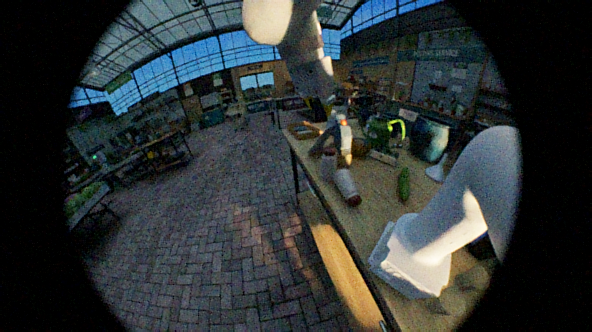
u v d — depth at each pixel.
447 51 0.877
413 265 0.116
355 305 0.448
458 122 1.086
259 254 0.955
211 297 0.628
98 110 2.674
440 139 0.319
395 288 0.137
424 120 0.362
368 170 0.428
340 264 0.670
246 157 2.464
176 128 2.256
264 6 0.068
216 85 5.540
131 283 0.523
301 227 1.148
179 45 3.608
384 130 0.468
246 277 0.788
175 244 0.990
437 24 1.283
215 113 5.935
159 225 1.185
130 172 2.091
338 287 0.554
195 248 0.978
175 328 0.371
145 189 1.944
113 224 1.088
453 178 0.084
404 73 3.134
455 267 0.113
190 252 0.937
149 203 1.553
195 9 2.293
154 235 1.049
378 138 0.501
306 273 0.796
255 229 1.171
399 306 0.111
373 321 0.352
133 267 0.663
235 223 1.240
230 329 0.457
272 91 11.495
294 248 0.983
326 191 0.375
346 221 0.282
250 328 0.477
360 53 4.634
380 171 0.414
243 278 0.780
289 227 1.167
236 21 3.707
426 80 2.483
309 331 0.456
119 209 1.411
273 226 1.187
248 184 1.765
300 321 0.516
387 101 2.451
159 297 0.522
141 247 0.880
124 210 1.395
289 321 0.521
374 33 3.413
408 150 0.511
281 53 0.150
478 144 0.053
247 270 0.837
